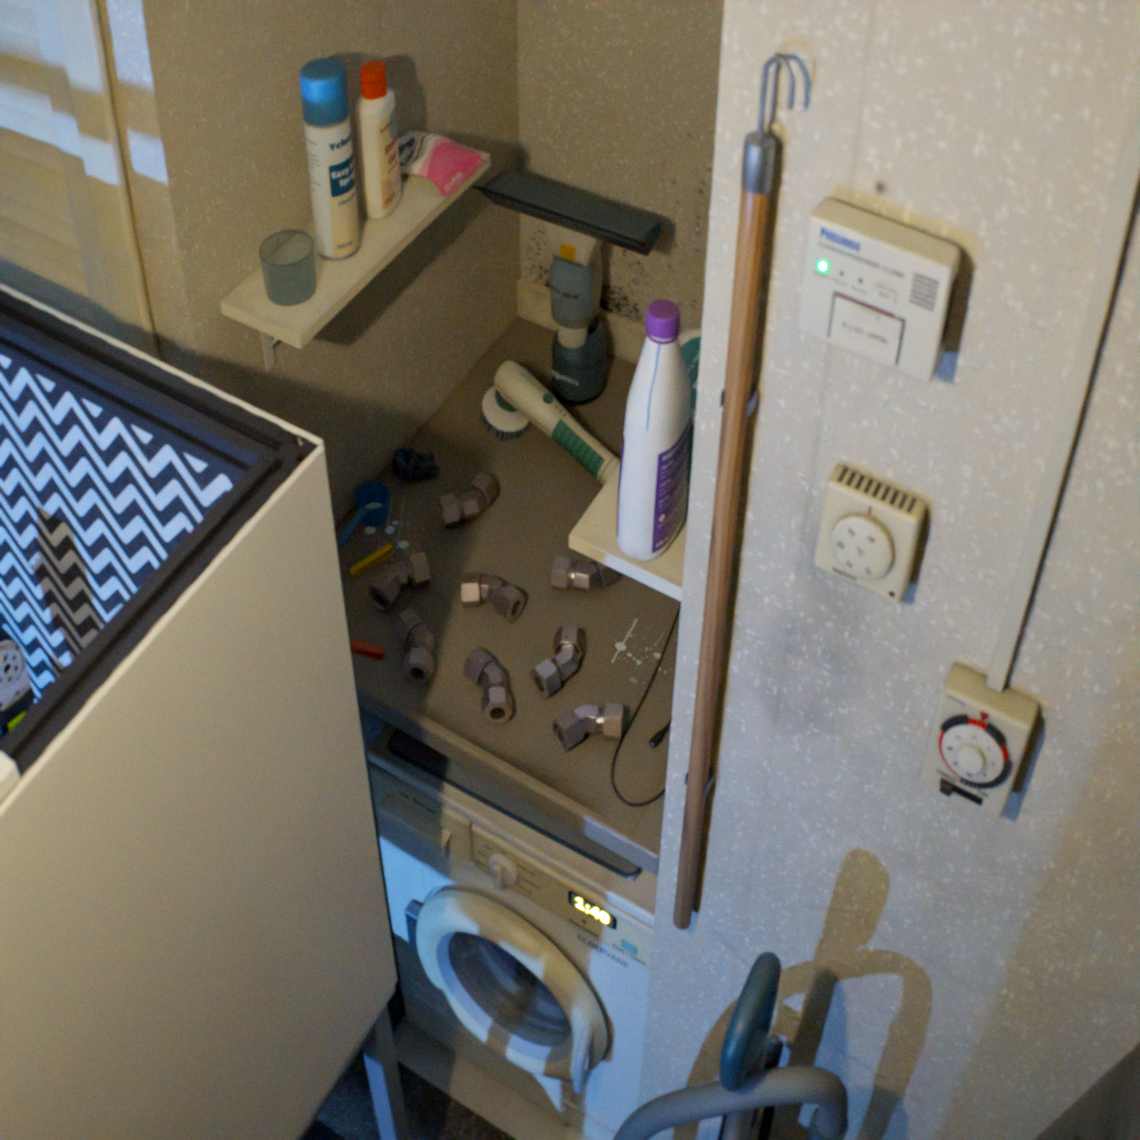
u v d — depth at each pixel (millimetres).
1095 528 1011
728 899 1544
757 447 1161
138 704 1029
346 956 1527
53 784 958
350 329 1829
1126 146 825
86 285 1598
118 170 1407
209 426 1185
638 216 1901
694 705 1351
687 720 1410
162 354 1585
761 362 1110
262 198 1565
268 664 1190
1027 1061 1405
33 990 1000
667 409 1280
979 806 1193
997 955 1340
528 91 2031
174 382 1227
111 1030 1120
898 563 1106
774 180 1009
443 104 1861
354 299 1815
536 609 1840
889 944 1427
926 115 911
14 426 1476
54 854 981
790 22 930
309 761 1312
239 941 1287
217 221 1503
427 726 1710
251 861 1264
